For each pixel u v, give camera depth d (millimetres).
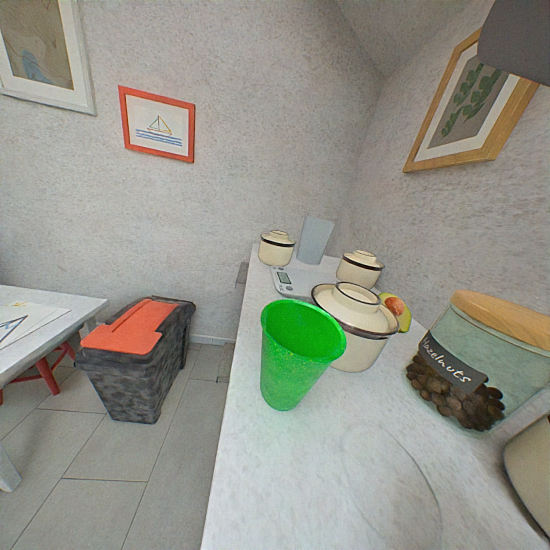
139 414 763
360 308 228
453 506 150
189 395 946
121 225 934
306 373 147
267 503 132
